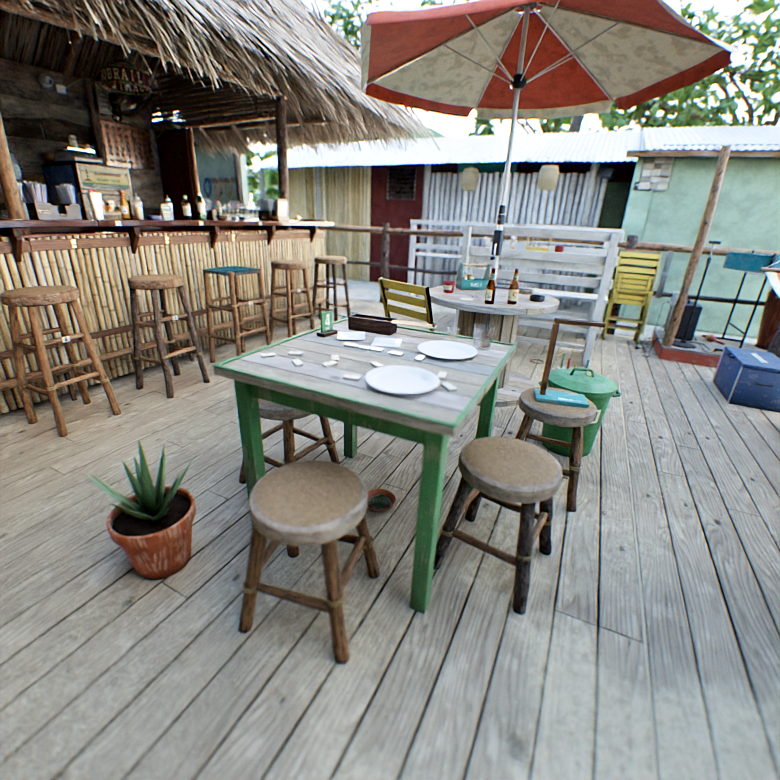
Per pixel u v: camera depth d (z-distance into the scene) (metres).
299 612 1.326
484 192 6.767
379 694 1.100
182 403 2.750
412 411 1.077
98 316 2.865
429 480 1.138
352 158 7.334
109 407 2.661
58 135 4.185
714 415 2.875
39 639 1.192
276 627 1.273
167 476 1.984
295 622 1.292
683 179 4.895
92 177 3.926
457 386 1.252
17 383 2.401
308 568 1.502
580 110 3.135
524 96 3.120
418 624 1.302
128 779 0.898
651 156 4.760
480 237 5.336
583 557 1.591
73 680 1.091
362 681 1.130
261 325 4.366
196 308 3.577
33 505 1.744
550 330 5.054
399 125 4.082
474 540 1.412
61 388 2.738
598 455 2.315
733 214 4.789
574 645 1.248
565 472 1.830
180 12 2.017
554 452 2.317
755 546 1.665
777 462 2.300
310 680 1.127
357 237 8.155
